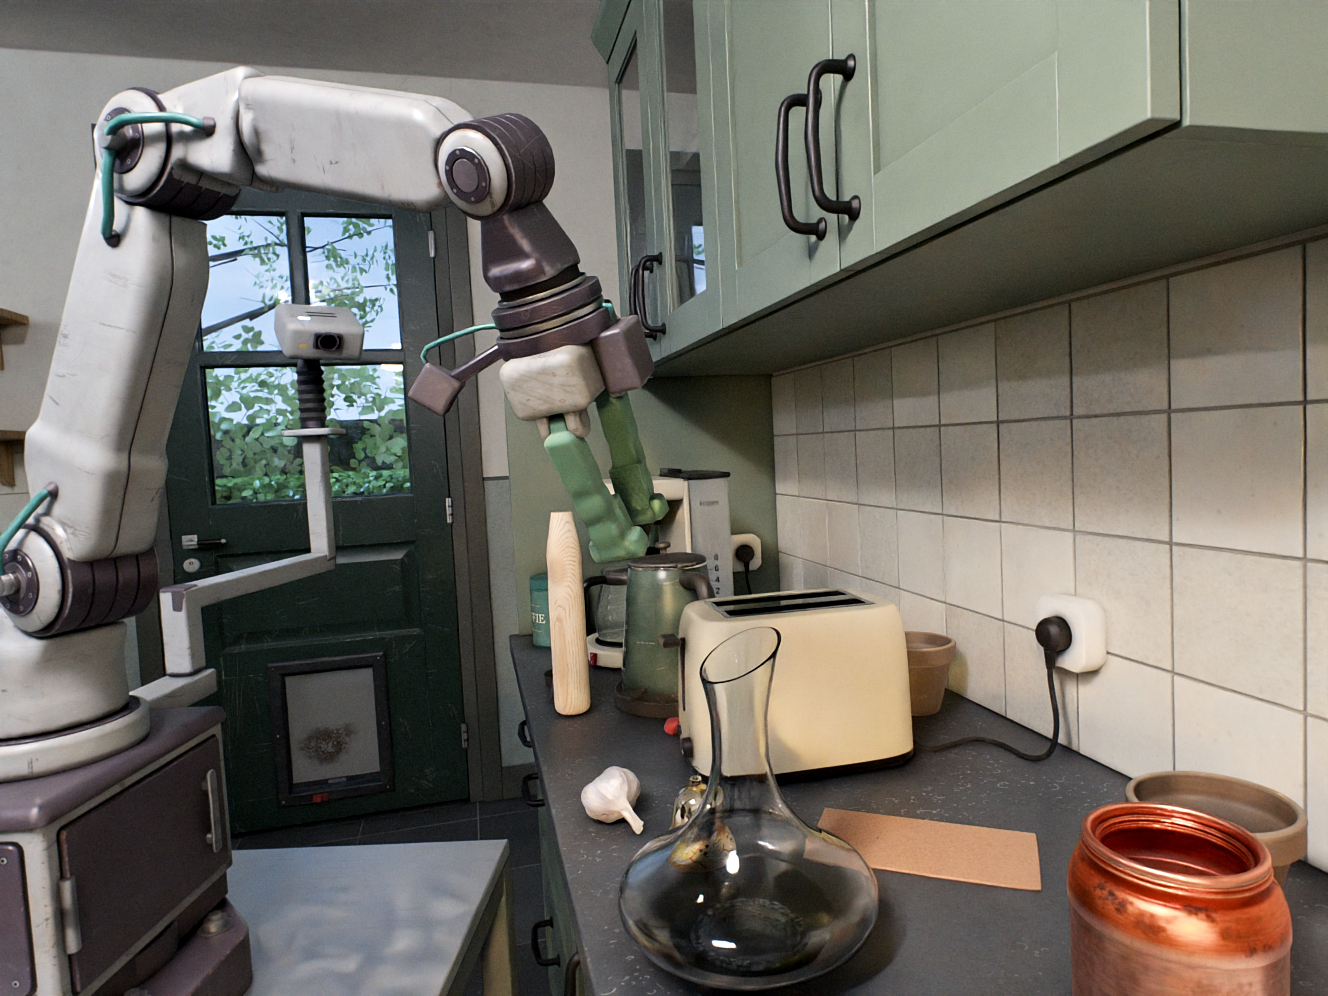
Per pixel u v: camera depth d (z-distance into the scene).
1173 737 0.820
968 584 1.140
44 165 2.557
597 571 1.735
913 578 1.282
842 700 0.909
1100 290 0.885
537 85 2.941
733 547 1.782
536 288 0.430
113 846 0.556
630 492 0.521
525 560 1.694
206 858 0.658
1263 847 0.483
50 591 0.528
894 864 0.721
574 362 0.425
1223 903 0.452
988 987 0.560
